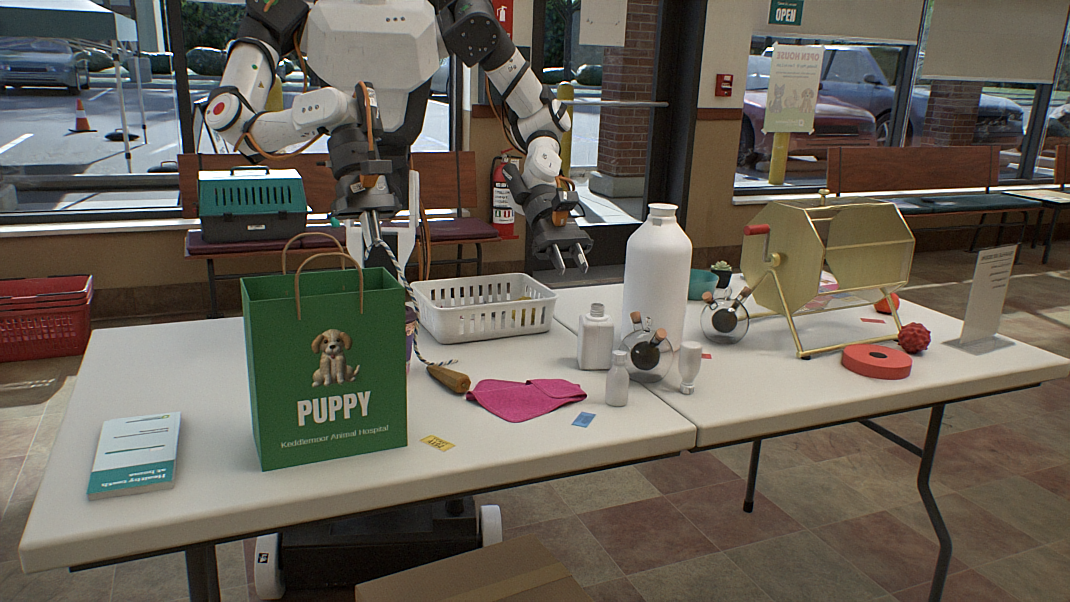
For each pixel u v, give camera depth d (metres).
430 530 1.854
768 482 2.504
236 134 1.482
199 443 1.102
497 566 1.656
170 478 0.987
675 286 1.461
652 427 1.207
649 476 2.511
